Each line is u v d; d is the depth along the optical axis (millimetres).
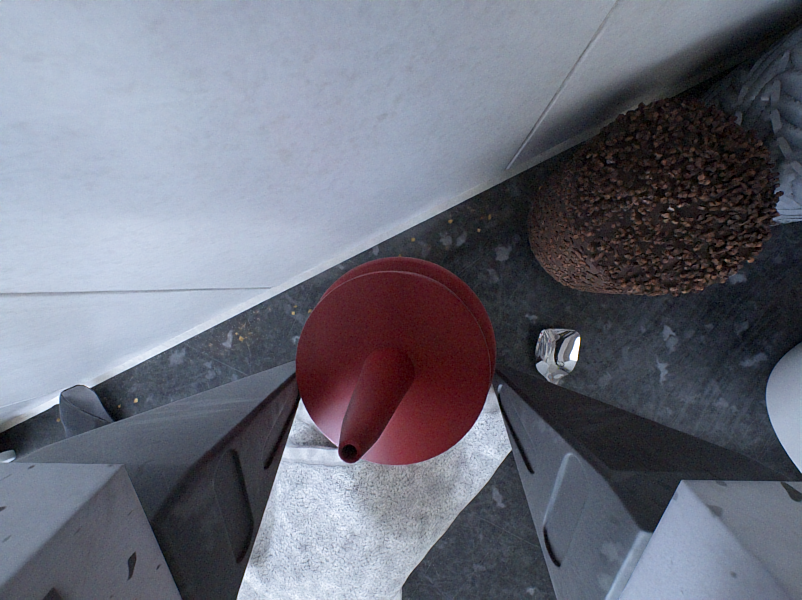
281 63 59
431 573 255
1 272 81
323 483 207
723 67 210
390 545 206
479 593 252
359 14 57
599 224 152
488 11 70
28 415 283
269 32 53
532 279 233
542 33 87
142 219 86
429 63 78
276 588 217
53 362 175
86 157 60
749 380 222
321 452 207
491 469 220
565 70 116
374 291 67
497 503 246
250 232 127
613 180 148
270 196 106
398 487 213
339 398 69
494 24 75
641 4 97
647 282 154
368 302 67
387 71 74
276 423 70
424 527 214
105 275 107
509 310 236
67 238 80
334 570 207
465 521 249
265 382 74
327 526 210
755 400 222
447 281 80
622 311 228
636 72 153
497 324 238
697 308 223
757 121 162
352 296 68
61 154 57
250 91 62
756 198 142
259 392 68
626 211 149
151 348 260
